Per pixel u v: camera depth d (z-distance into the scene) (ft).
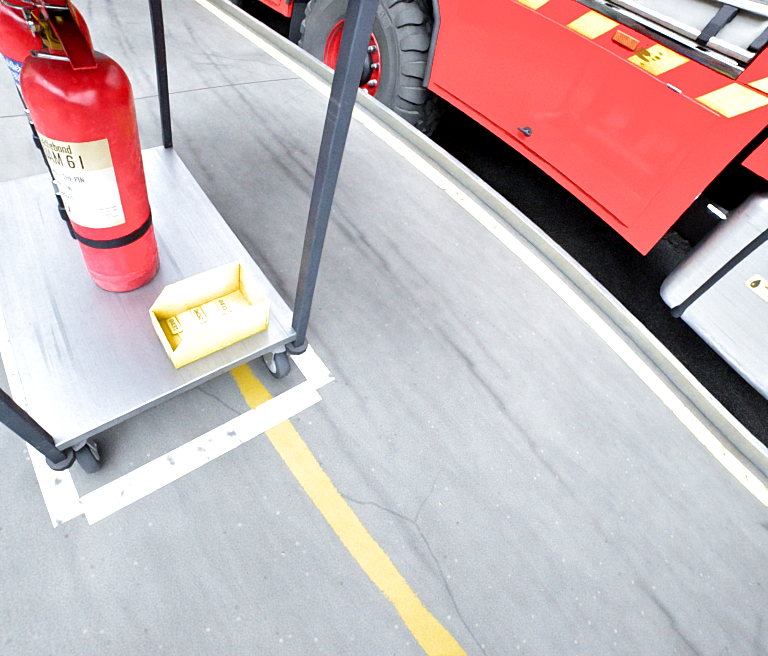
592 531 3.064
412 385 3.543
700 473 3.687
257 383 3.205
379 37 6.482
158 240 2.982
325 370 3.424
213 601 2.217
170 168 3.533
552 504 3.146
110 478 2.481
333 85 1.541
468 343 3.984
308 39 7.794
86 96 1.624
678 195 4.004
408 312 4.038
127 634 1.995
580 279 4.940
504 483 3.175
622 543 3.047
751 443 3.885
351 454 3.043
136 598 2.111
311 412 3.172
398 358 3.680
